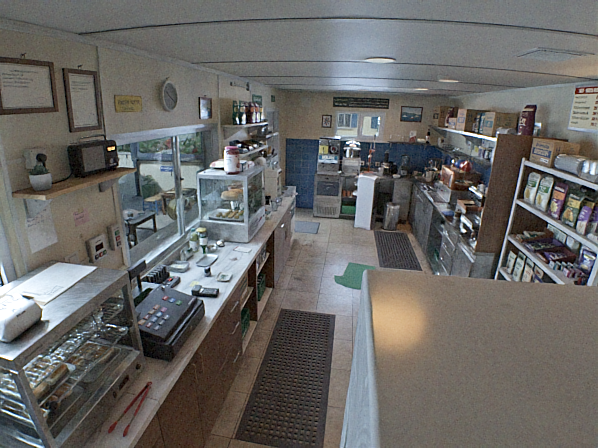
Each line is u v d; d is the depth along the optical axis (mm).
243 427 2150
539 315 226
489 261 2909
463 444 133
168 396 1438
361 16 1188
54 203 1415
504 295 254
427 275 287
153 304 1701
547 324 216
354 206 6435
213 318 1886
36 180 1190
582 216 1822
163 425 1396
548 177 2387
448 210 4161
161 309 1677
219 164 2992
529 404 151
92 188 1653
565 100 2540
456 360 185
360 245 5288
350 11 1132
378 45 1715
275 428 2149
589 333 203
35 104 1252
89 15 1129
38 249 1340
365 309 243
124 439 1118
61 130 1415
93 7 1038
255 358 2819
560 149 2138
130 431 1153
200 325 1808
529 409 149
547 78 2356
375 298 251
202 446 1868
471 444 133
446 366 181
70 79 1418
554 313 228
